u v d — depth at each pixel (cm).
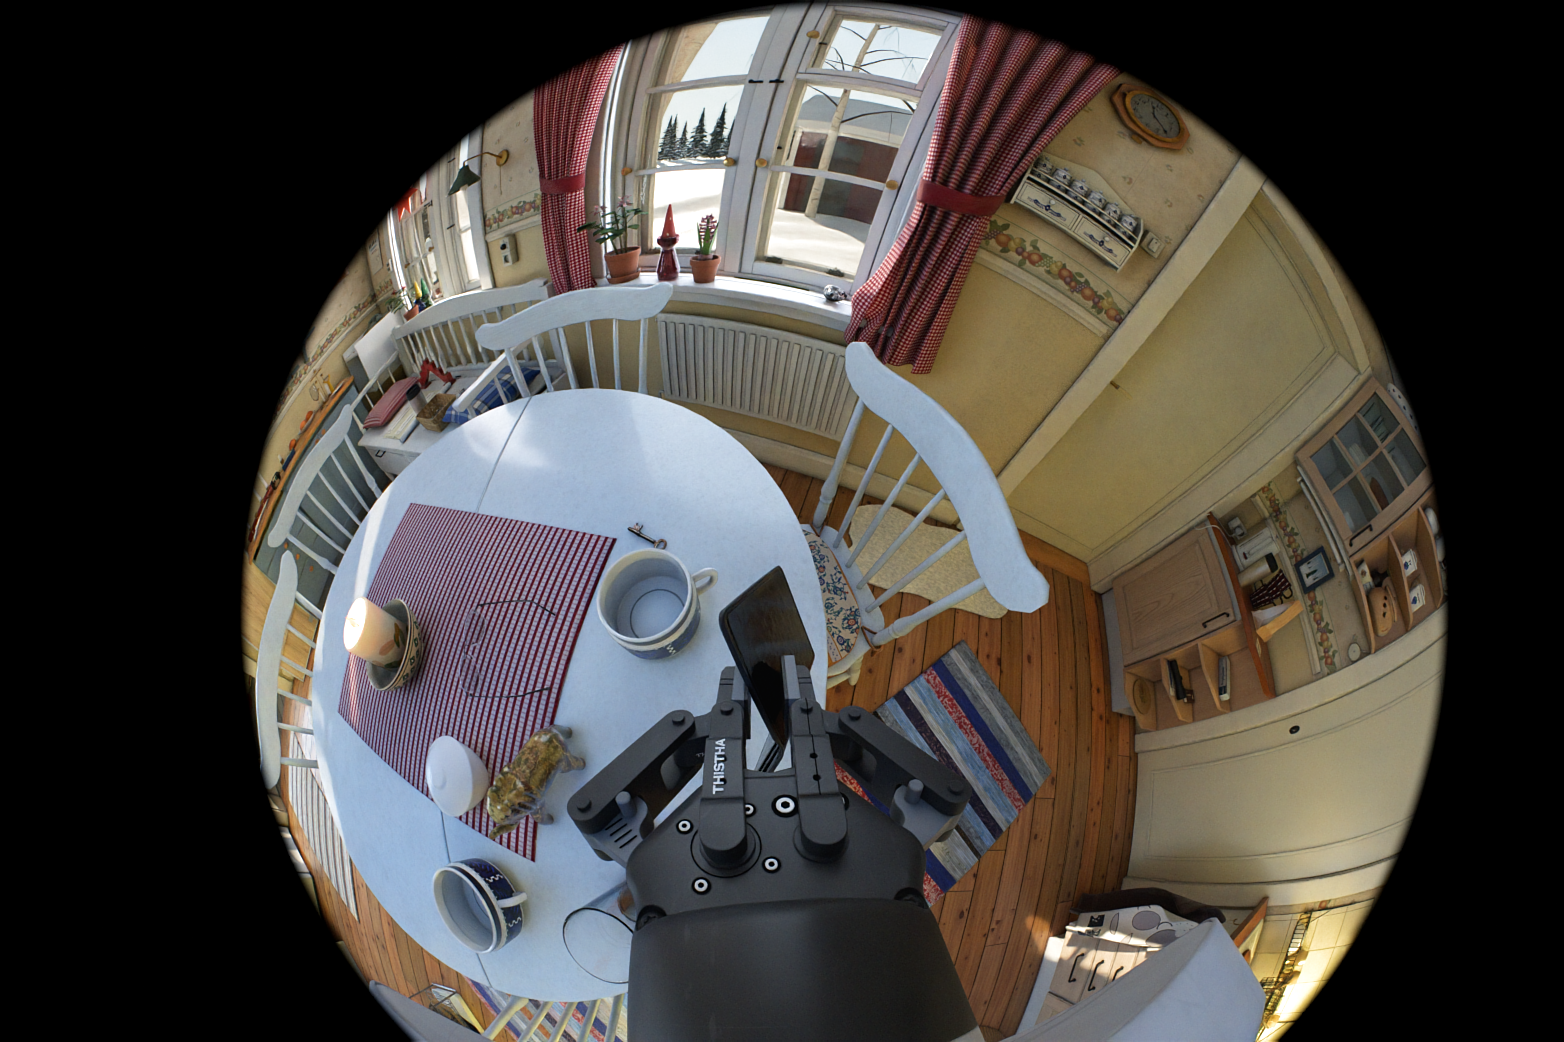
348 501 56.9
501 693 35.5
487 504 44.0
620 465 54.1
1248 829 66.2
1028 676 148.9
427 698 29.8
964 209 45.4
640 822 8.5
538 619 41.0
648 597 45.2
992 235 56.4
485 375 59.6
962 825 116.2
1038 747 136.8
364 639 17.9
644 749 10.3
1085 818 128.8
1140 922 68.1
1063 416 101.1
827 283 85.0
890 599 145.3
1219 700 96.8
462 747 26.3
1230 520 104.2
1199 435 92.5
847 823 8.2
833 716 14.0
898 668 134.8
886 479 153.4
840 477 152.4
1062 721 144.9
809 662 23.5
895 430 129.9
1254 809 67.6
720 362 105.8
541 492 48.1
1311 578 61.9
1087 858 121.0
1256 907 36.5
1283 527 78.7
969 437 52.1
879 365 58.0
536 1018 18.4
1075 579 183.4
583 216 44.4
